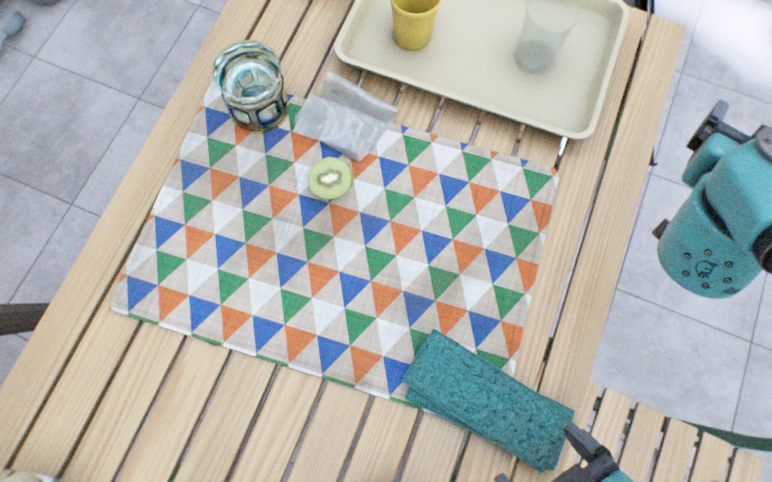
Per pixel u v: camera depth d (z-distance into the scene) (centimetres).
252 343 75.6
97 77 171.9
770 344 148.8
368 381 74.2
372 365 74.9
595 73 88.7
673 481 96.4
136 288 77.8
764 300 152.4
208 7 180.1
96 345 75.8
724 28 179.3
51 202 159.3
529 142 85.6
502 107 87.0
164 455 71.6
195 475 71.0
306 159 84.0
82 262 79.3
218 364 75.2
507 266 79.2
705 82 173.2
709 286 54.4
